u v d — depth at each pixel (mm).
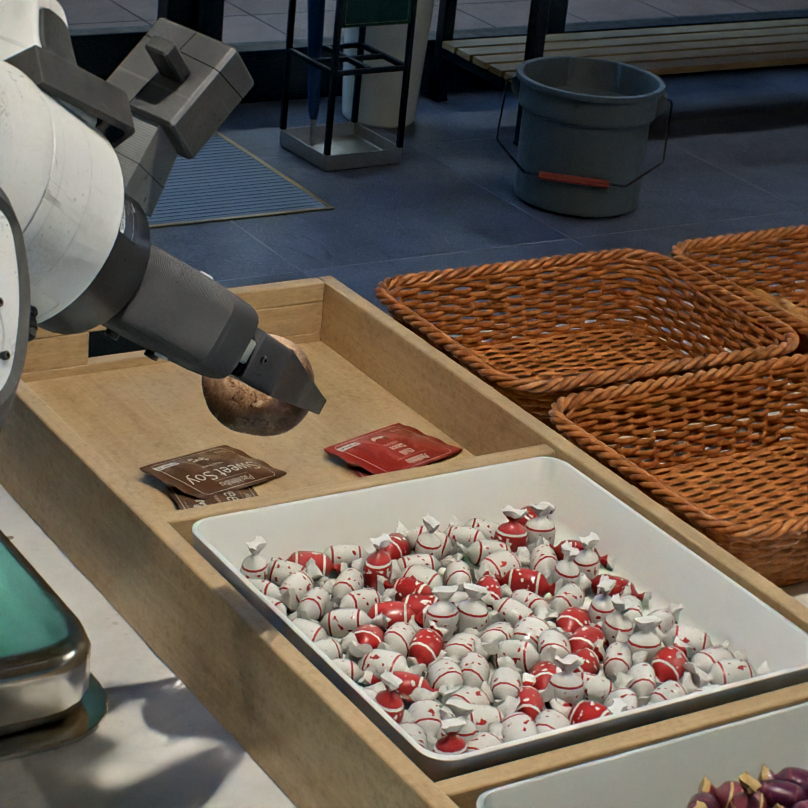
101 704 1094
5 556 1136
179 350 848
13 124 754
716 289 1575
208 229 4159
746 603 1130
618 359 1583
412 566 1171
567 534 1250
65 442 1214
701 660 1115
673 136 5029
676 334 1595
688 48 5190
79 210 782
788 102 5395
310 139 4665
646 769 989
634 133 4392
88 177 786
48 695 1056
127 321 843
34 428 1249
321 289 1476
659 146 4946
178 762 1060
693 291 1593
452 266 4106
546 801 961
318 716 1004
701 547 1173
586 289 1613
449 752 1006
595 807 978
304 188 4425
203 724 1093
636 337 1612
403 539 1199
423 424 1384
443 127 4916
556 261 1598
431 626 1121
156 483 1272
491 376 1393
